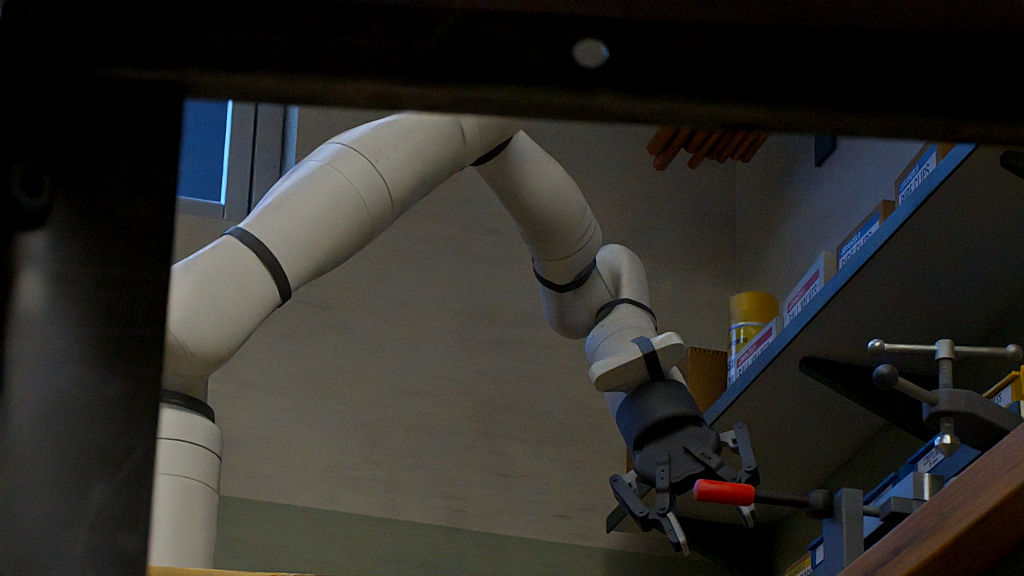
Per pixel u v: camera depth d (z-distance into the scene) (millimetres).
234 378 4058
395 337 4129
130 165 919
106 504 876
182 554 2372
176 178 917
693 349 3858
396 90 913
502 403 4124
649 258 4254
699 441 2757
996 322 3333
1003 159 2965
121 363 893
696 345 4218
